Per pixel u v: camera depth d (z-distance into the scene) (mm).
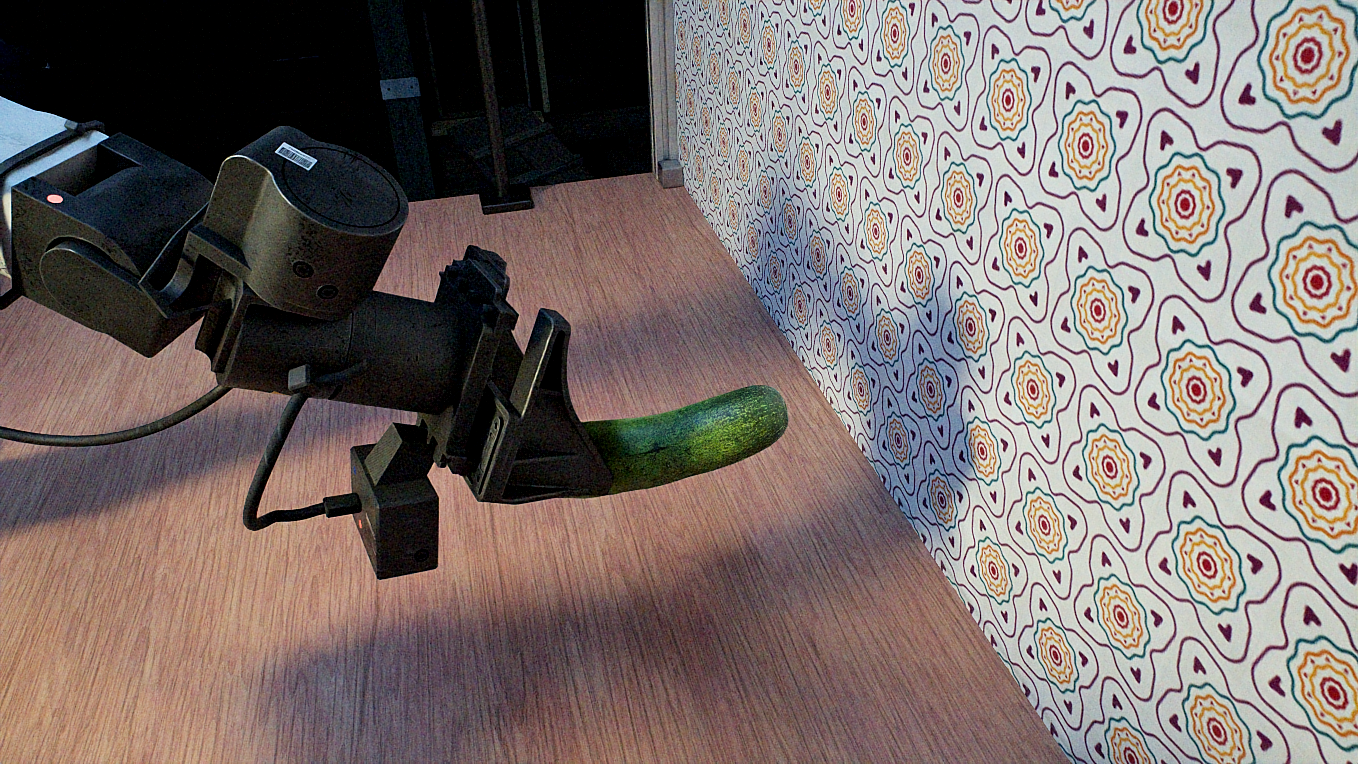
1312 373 349
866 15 654
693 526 725
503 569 693
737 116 977
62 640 649
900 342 687
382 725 587
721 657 624
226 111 3870
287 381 443
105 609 671
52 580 695
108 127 3716
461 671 619
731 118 999
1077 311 479
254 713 597
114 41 4806
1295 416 359
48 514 755
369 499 497
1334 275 333
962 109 553
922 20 581
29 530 740
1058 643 547
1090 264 463
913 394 680
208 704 603
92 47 4719
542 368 464
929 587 669
